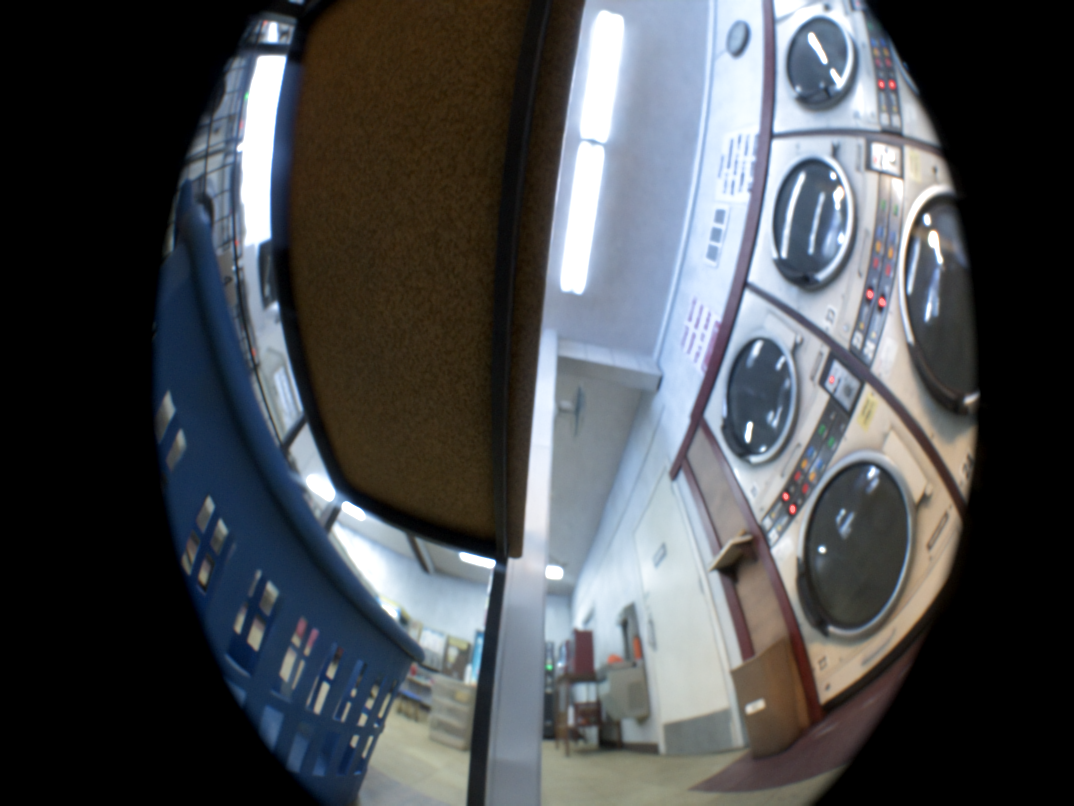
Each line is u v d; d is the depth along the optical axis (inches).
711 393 65.12
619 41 57.08
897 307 11.37
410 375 16.99
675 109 68.47
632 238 90.42
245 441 2.07
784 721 10.37
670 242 90.37
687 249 85.26
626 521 117.35
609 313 102.79
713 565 42.42
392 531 186.68
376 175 11.10
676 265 92.94
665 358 99.25
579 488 150.03
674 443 83.89
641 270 95.39
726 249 60.96
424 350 16.19
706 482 61.31
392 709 51.23
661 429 95.69
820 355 28.76
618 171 80.31
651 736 45.52
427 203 12.31
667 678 51.96
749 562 38.70
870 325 17.33
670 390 92.06
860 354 19.74
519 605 29.39
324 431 19.65
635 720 58.01
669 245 90.88
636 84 65.67
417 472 21.32
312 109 7.41
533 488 45.85
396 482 22.23
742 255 51.96
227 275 6.06
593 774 30.94
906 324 9.38
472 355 16.40
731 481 50.27
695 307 78.14
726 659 34.30
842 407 23.17
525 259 13.98
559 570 193.70
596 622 131.62
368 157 10.48
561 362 97.47
